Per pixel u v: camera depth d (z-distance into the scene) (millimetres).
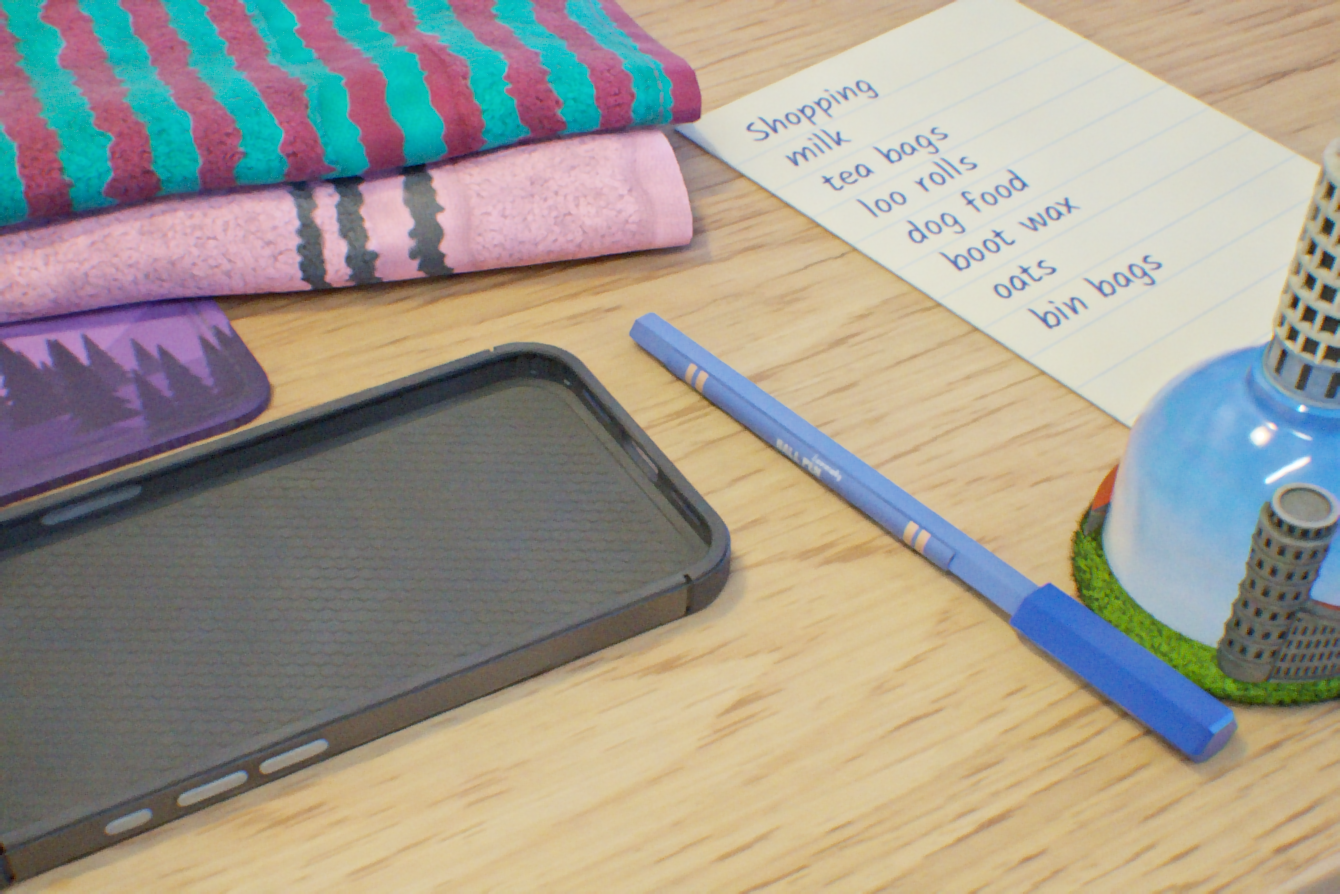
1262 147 500
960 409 432
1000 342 447
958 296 457
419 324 447
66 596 385
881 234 472
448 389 424
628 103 457
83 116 427
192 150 429
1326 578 355
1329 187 325
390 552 395
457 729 369
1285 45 534
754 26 534
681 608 384
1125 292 459
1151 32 537
